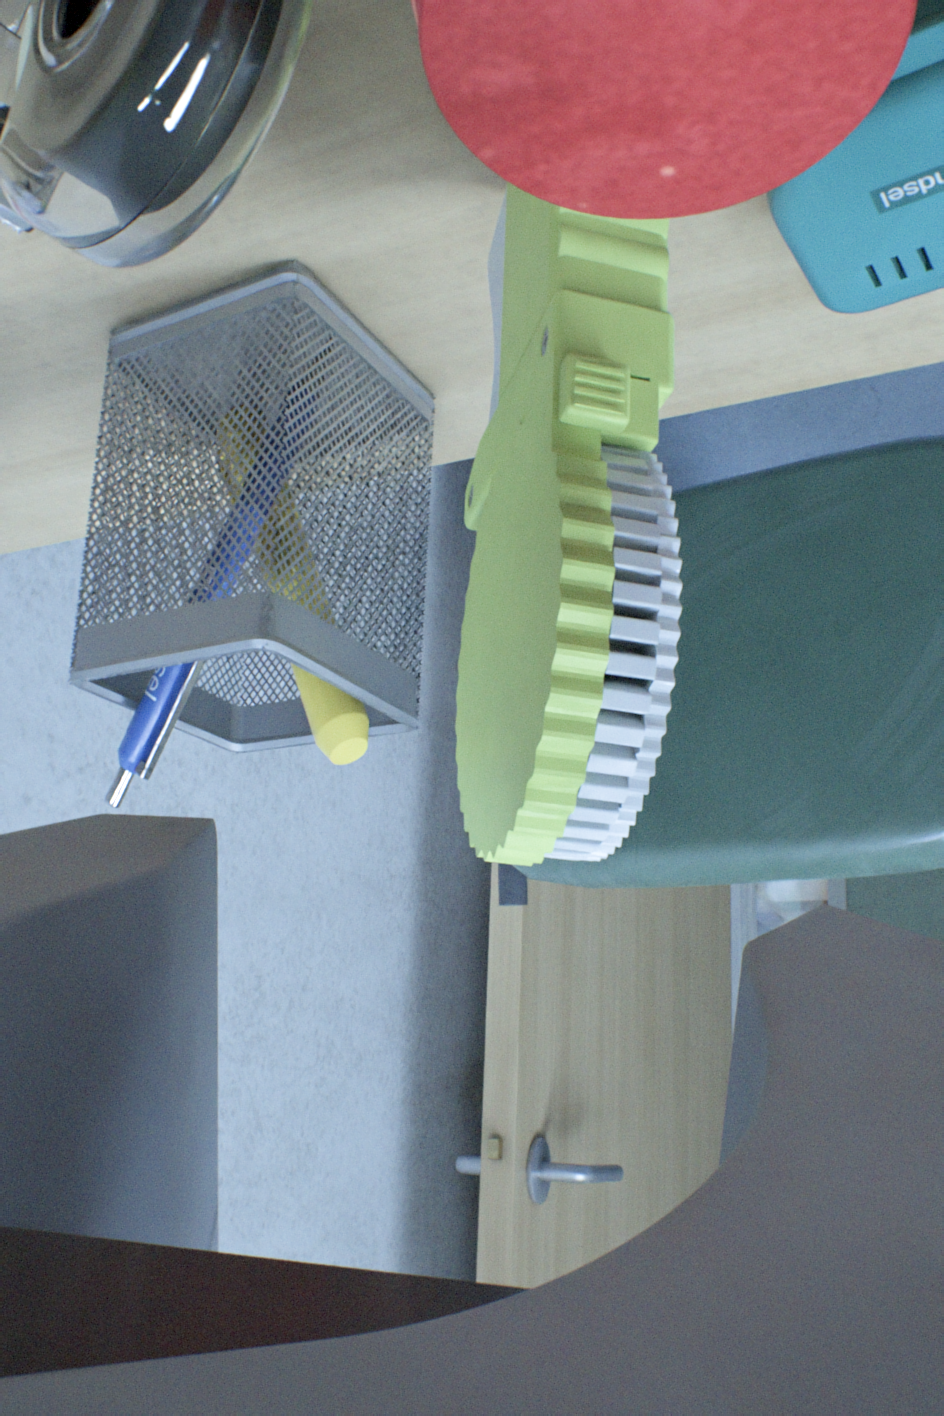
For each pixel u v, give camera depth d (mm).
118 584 355
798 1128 62
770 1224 54
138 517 357
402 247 339
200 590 337
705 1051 2148
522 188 139
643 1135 1815
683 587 829
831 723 740
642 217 143
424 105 291
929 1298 51
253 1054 1273
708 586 818
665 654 213
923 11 244
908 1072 70
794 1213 55
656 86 124
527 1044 1453
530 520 231
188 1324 54
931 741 704
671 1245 53
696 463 2111
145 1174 100
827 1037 74
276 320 345
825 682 751
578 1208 1565
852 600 759
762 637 784
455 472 1809
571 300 229
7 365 406
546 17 117
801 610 775
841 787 724
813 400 1910
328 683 359
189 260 350
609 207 141
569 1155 1549
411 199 321
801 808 733
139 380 371
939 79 240
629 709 213
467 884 1755
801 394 1896
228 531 337
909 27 116
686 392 399
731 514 827
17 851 99
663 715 216
